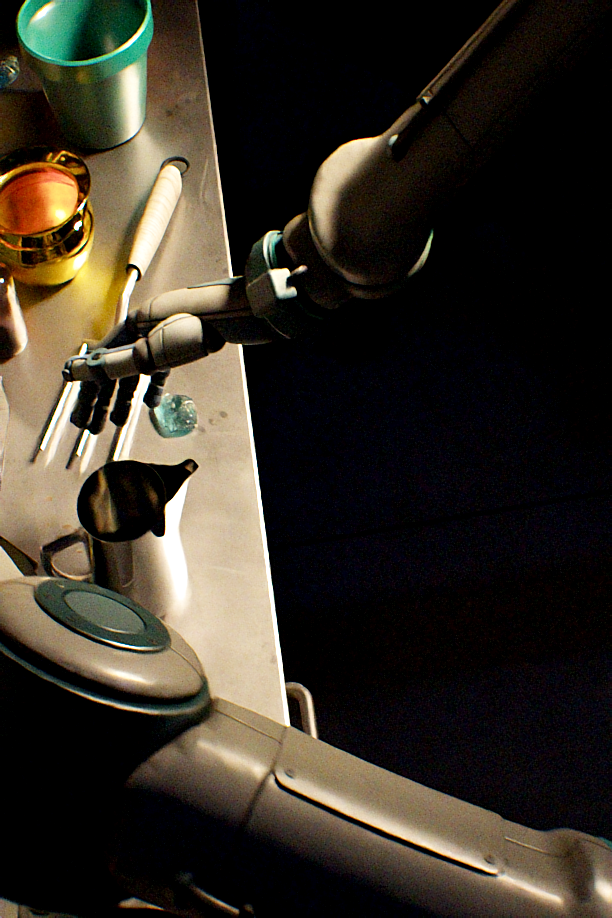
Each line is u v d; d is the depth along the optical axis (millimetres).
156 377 1020
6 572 568
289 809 480
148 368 932
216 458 1103
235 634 1013
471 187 2365
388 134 848
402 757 1918
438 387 2273
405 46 1943
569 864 497
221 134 2052
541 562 2075
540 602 2037
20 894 478
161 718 480
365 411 2256
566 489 2144
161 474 986
